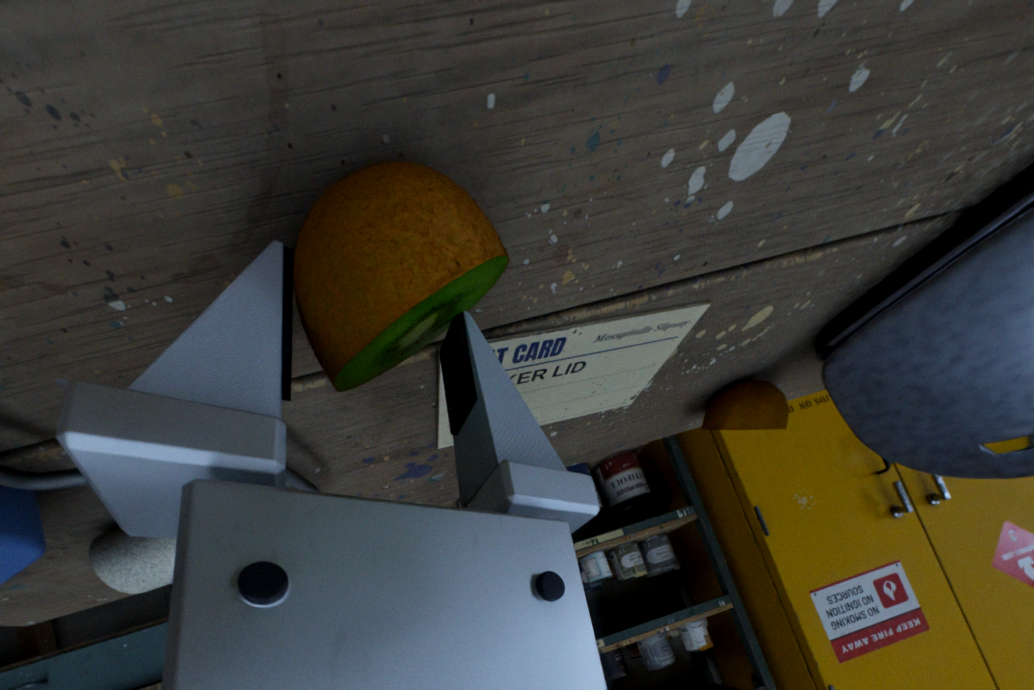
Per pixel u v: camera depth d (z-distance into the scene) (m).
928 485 1.344
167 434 0.060
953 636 1.277
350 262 0.079
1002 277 0.176
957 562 1.313
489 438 0.099
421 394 0.178
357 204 0.078
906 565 1.300
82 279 0.095
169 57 0.068
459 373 0.112
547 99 0.091
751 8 0.087
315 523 0.062
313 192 0.093
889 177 0.145
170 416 0.061
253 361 0.076
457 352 0.113
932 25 0.102
